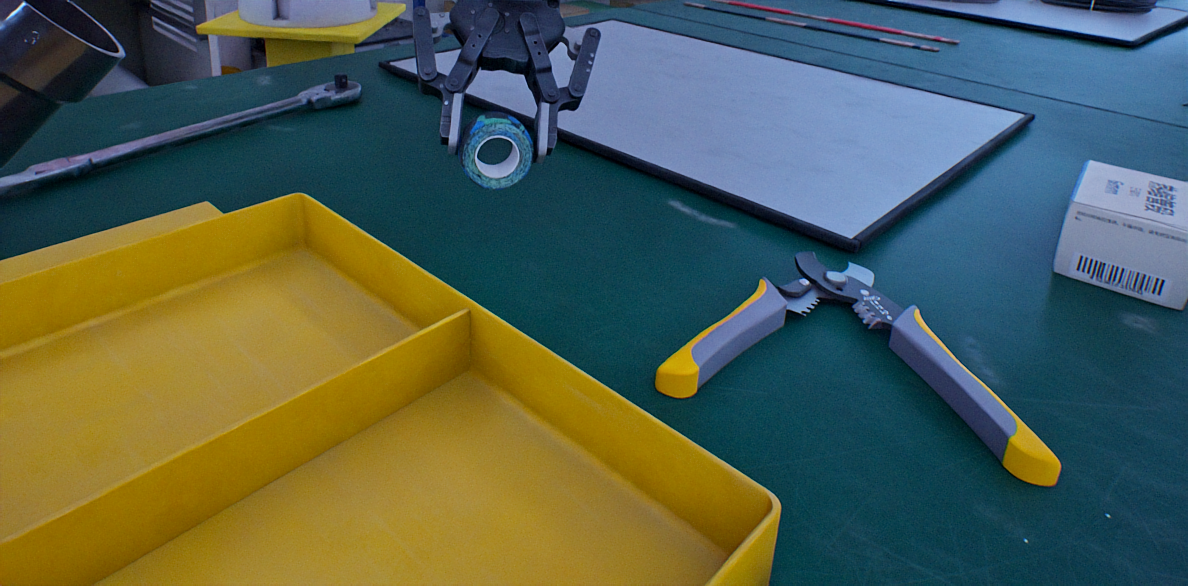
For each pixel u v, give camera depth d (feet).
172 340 1.367
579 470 1.111
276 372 1.294
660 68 3.134
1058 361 1.414
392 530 1.003
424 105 2.690
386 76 3.011
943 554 1.011
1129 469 1.165
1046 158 2.397
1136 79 3.338
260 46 9.312
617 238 1.809
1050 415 1.274
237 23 3.540
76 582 0.900
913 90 2.950
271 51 3.694
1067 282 1.684
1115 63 3.601
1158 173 2.309
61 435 1.143
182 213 1.546
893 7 4.797
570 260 1.705
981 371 1.379
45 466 1.086
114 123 2.423
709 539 0.993
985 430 1.203
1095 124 2.732
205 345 1.357
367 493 1.059
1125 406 1.301
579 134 2.373
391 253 1.430
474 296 1.556
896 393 1.314
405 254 1.706
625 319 1.496
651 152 2.250
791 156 2.256
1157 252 1.585
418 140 2.369
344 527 1.005
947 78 3.252
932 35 4.055
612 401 1.075
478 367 1.298
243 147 2.269
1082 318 1.552
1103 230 1.639
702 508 0.993
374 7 3.783
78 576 0.900
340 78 2.661
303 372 1.296
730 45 3.529
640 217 1.917
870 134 2.460
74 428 1.157
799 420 1.243
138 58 8.540
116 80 6.646
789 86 2.947
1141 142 2.567
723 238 1.826
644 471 1.057
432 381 1.256
